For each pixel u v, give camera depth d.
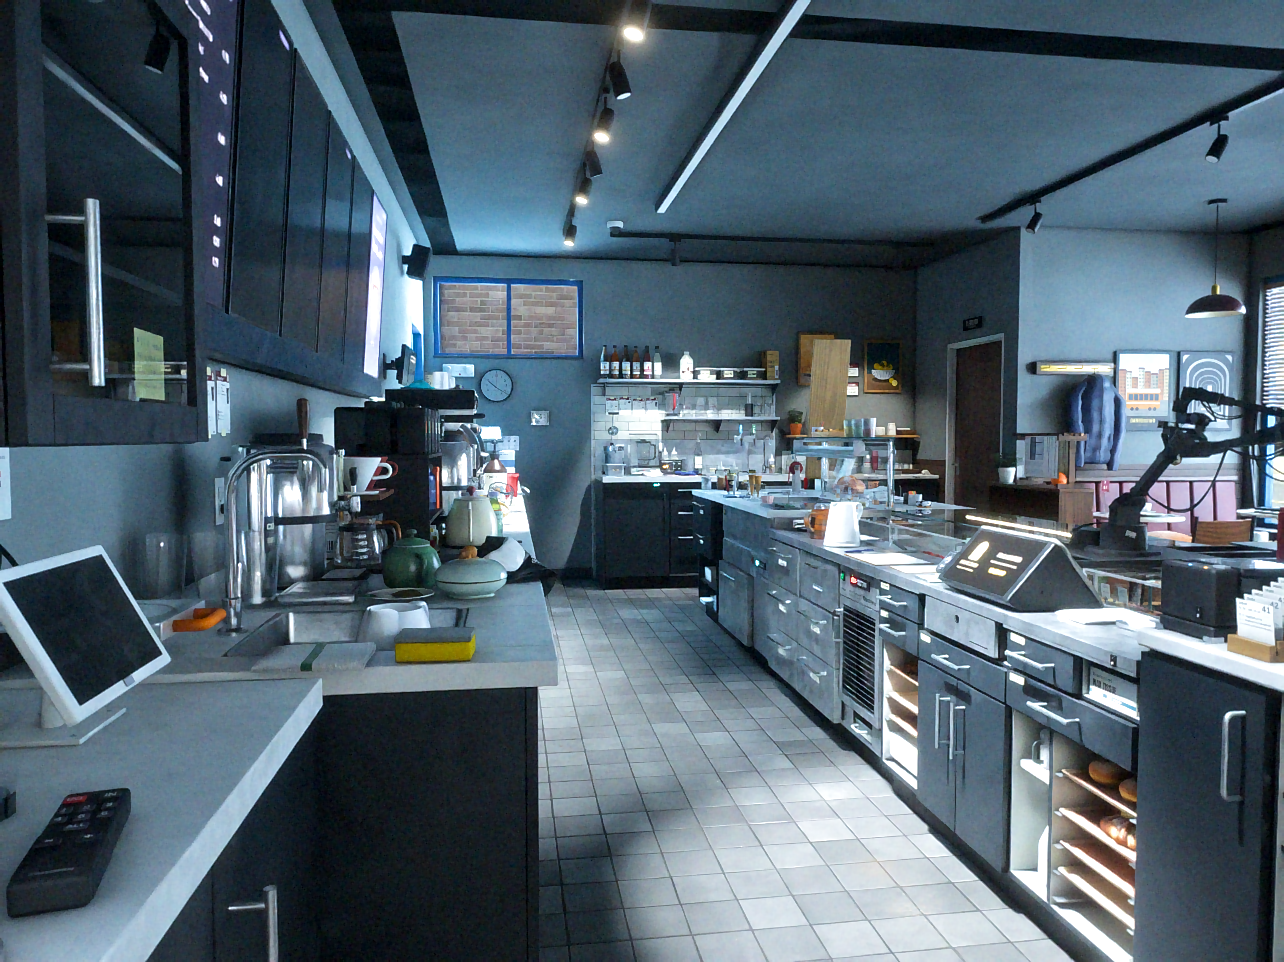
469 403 3.166
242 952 0.906
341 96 4.029
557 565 8.116
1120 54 3.730
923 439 8.378
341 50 3.688
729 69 3.881
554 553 8.107
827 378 6.474
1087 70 3.893
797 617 4.147
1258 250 6.987
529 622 1.635
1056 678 2.184
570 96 4.188
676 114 4.423
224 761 0.936
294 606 1.790
